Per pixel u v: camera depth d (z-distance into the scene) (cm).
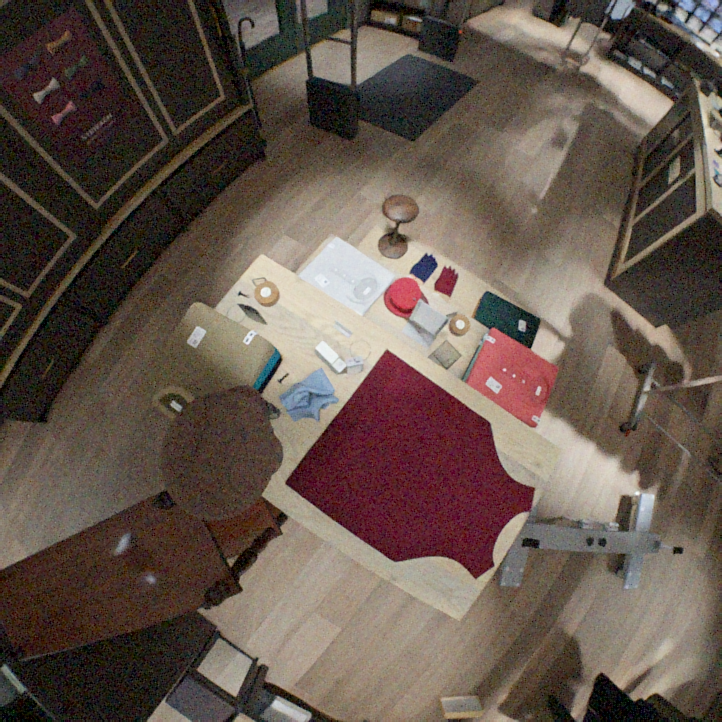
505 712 122.4
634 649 127.6
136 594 53.7
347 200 199.8
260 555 148.0
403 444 84.3
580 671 126.9
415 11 251.5
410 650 135.4
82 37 68.1
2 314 106.6
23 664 53.1
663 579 138.9
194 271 186.6
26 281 111.2
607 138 231.6
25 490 150.4
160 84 111.4
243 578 144.6
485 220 197.6
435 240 192.5
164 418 164.5
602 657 128.3
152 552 56.3
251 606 140.9
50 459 156.3
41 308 126.1
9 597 50.2
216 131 156.6
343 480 81.9
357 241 191.6
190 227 195.1
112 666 77.4
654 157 184.3
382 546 77.8
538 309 182.0
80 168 107.0
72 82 78.3
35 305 122.0
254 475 53.6
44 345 137.2
